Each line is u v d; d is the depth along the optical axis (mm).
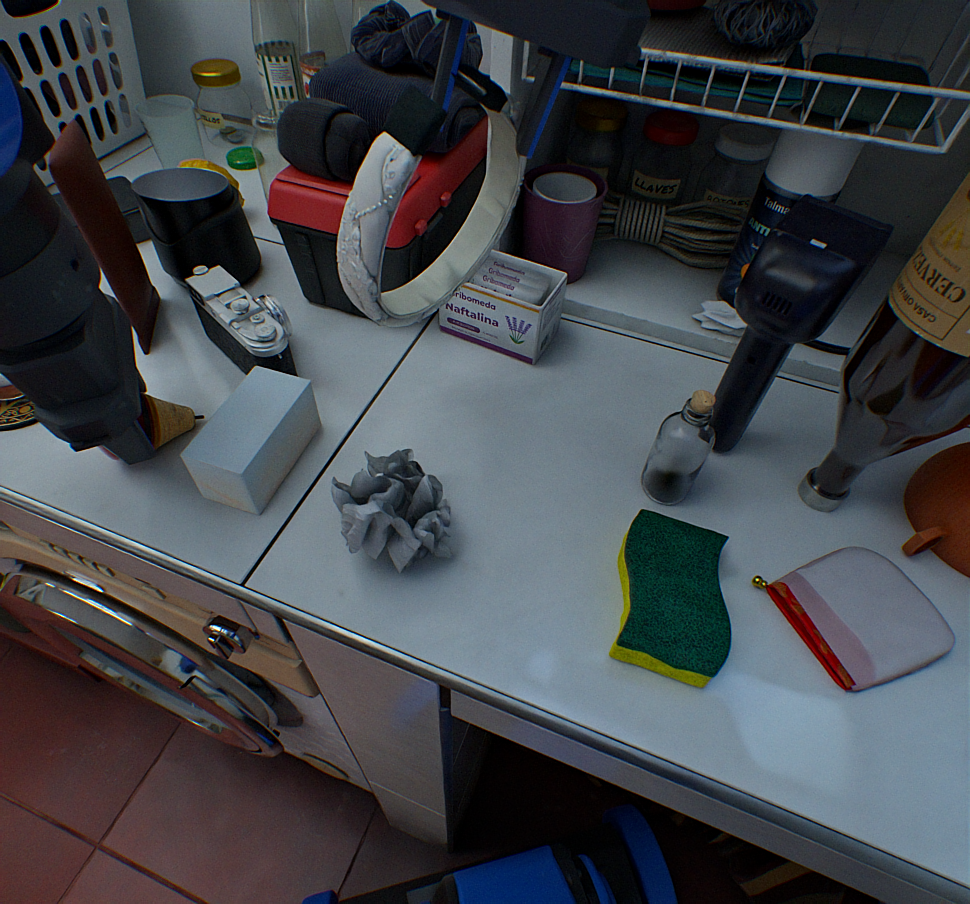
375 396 533
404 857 1094
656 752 352
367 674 425
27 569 720
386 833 1117
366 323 596
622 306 598
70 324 349
